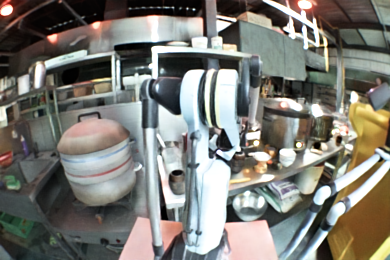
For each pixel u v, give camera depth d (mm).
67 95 1105
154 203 178
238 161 876
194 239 194
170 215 1322
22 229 658
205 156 217
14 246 497
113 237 672
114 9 2452
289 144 1034
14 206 462
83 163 639
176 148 1011
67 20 2535
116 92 1196
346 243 503
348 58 3454
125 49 3163
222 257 211
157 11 3325
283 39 1383
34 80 723
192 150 168
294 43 1435
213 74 163
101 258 812
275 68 1465
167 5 3241
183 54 1049
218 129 1030
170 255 211
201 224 186
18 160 796
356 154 698
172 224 527
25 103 2199
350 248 435
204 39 1004
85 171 652
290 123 993
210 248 198
